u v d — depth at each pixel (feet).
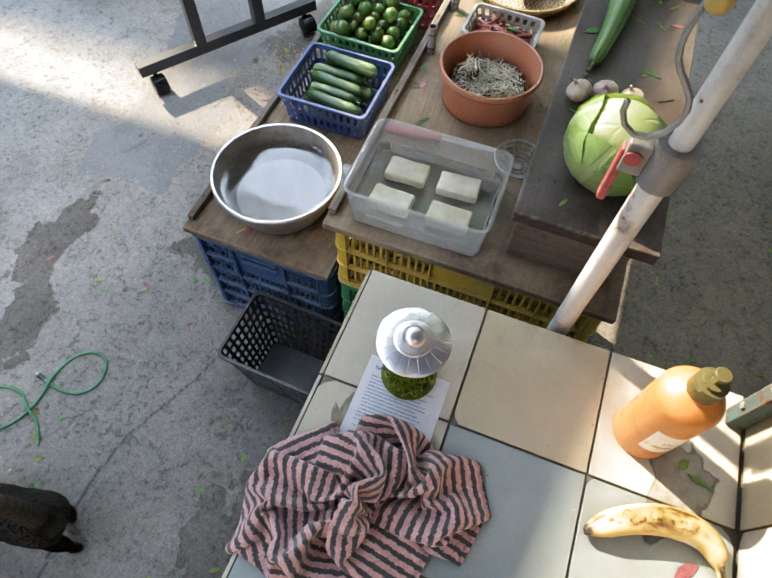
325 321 4.894
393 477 2.379
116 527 4.734
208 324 5.708
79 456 5.018
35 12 8.146
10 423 5.120
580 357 2.788
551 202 3.007
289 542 2.267
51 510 4.067
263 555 2.283
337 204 3.780
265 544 2.309
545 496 2.450
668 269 6.200
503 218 3.831
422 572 2.288
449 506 2.328
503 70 4.333
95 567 4.580
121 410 5.238
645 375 2.749
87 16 8.133
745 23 1.425
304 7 7.748
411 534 2.264
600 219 2.959
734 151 7.132
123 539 4.690
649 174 1.873
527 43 4.265
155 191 6.548
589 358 2.786
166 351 5.548
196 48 7.228
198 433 5.150
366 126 5.192
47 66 7.576
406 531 2.274
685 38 1.285
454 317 2.880
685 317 5.902
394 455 2.415
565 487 2.472
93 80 7.463
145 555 4.634
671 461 2.542
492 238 3.744
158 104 7.261
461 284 3.915
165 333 5.645
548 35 4.843
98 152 6.822
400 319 2.410
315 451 2.497
